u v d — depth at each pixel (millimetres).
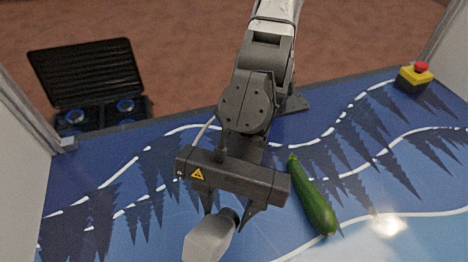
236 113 287
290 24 360
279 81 357
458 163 657
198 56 2252
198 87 1980
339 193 597
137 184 604
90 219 549
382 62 2232
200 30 2547
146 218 552
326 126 733
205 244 344
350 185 611
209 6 2899
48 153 640
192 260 356
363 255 510
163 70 2114
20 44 2340
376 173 634
